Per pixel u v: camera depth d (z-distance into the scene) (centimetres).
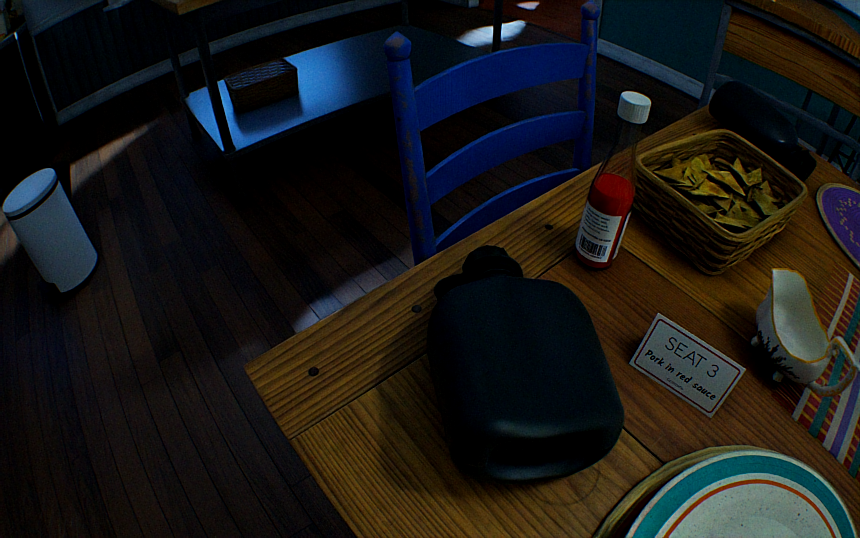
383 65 210.5
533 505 31.4
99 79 262.5
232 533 94.0
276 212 173.8
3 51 158.5
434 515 31.1
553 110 230.5
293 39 322.2
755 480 28.7
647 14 253.1
